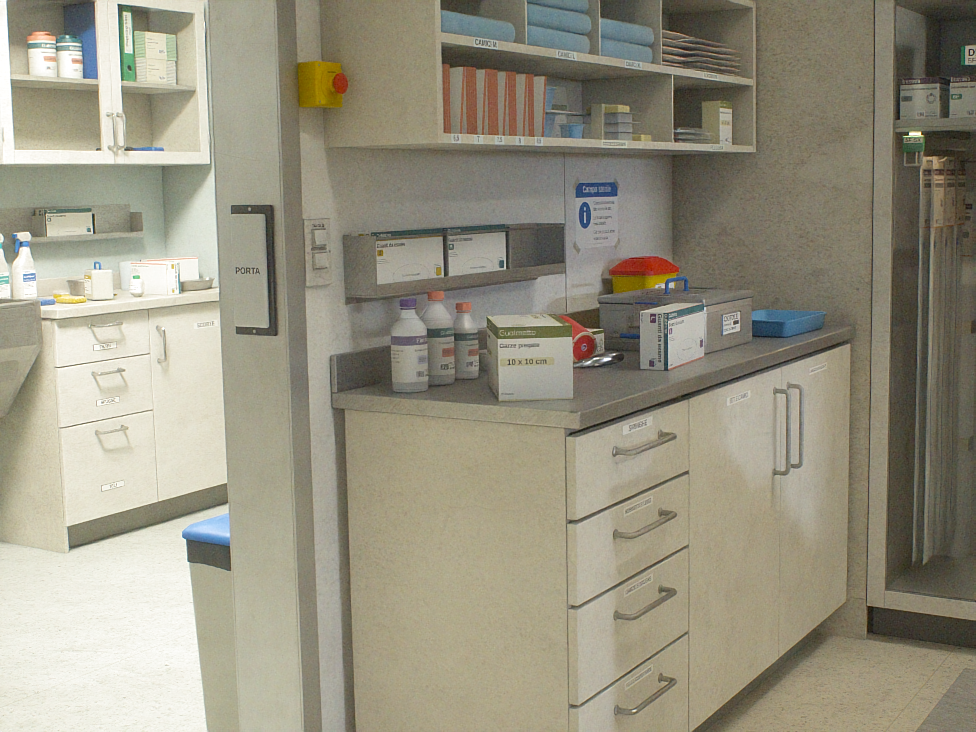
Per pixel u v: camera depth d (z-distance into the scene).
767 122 3.888
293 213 2.618
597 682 2.597
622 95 3.486
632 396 2.634
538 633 2.562
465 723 2.677
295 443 2.658
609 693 2.643
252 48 2.588
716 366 3.023
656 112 3.442
